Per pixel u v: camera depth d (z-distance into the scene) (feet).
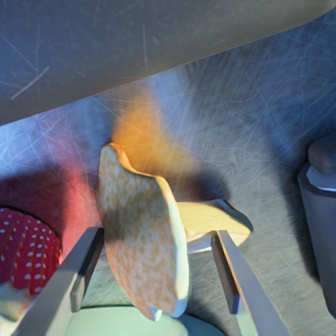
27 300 0.285
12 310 0.280
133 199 0.267
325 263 0.428
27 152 0.331
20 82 0.183
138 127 0.331
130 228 0.263
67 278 0.232
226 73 0.307
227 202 0.403
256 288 0.228
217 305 0.578
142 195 0.257
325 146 0.345
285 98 0.333
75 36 0.170
